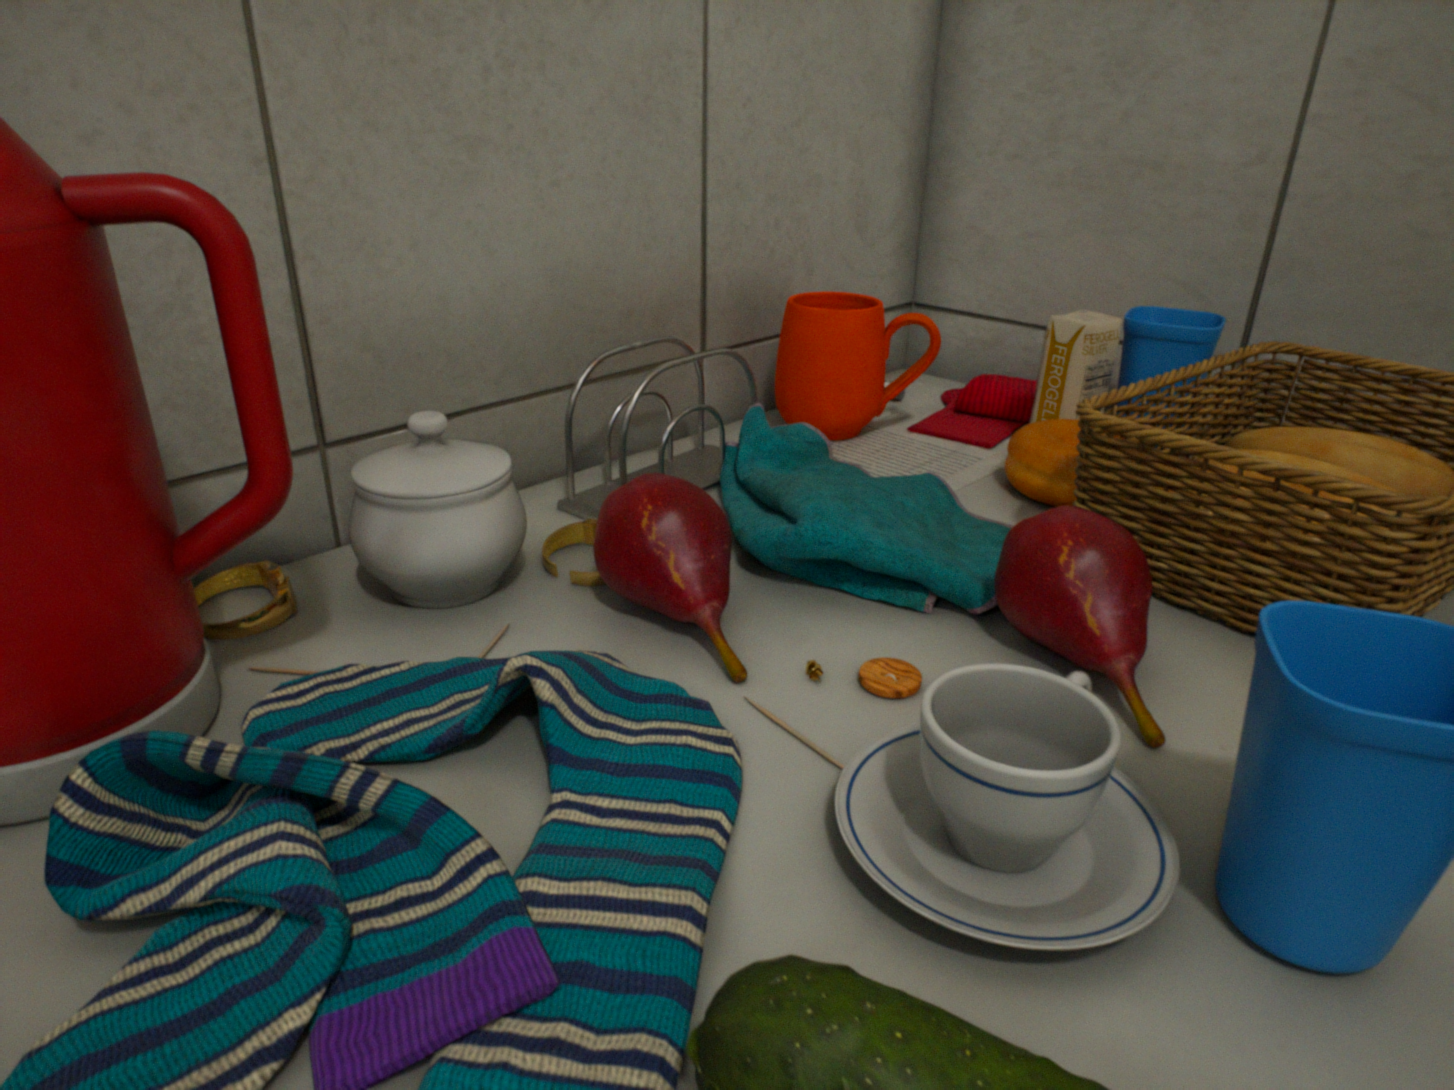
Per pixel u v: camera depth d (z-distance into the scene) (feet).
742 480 1.971
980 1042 0.725
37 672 1.072
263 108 1.529
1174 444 1.537
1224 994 0.949
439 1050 0.864
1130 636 1.373
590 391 2.192
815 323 2.250
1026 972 0.969
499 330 1.967
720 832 1.113
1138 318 2.348
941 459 2.297
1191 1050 0.893
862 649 1.519
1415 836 0.860
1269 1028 0.916
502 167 1.858
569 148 1.953
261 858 0.964
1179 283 2.460
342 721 1.285
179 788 1.097
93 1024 0.860
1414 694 0.983
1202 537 1.568
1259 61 2.199
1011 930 0.965
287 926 0.955
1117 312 2.590
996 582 1.516
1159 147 2.397
